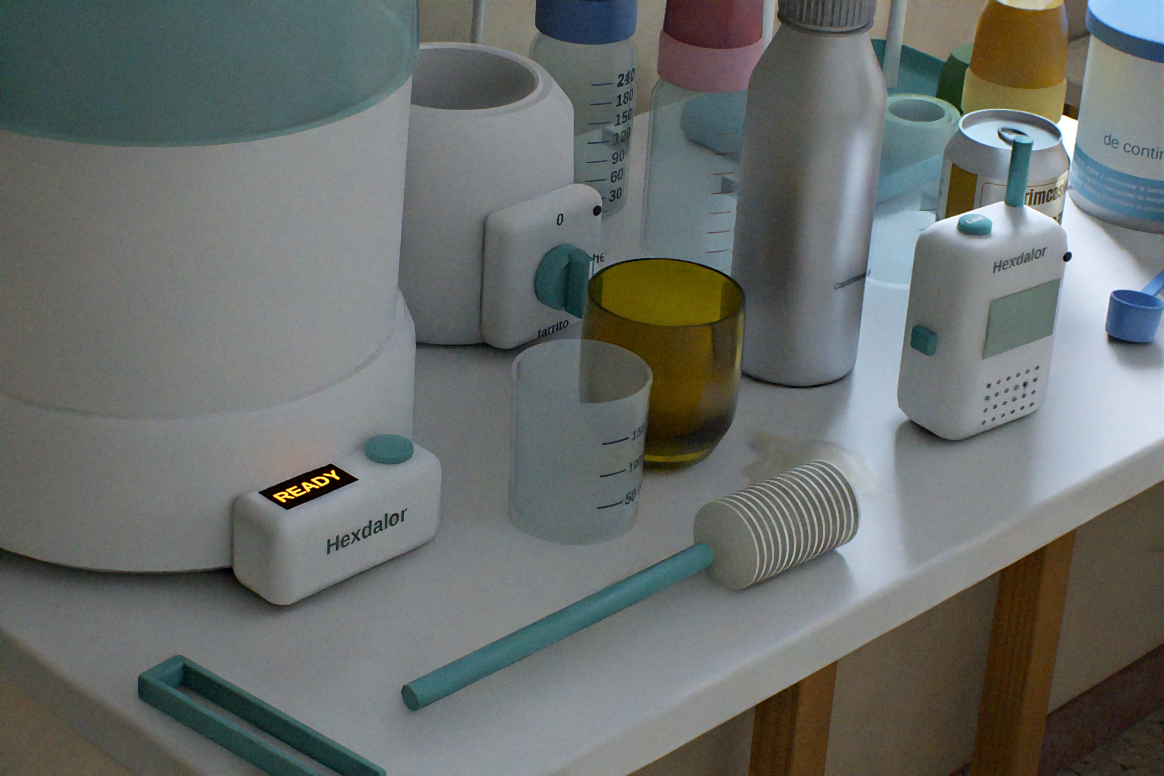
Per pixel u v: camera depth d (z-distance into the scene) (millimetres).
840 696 2351
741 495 1350
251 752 1207
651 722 1261
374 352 1353
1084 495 1464
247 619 1305
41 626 1290
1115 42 1688
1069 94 2160
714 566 1355
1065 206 1753
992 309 1445
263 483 1310
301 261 1280
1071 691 2640
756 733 2198
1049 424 1511
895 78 1885
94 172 1229
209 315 1269
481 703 1259
